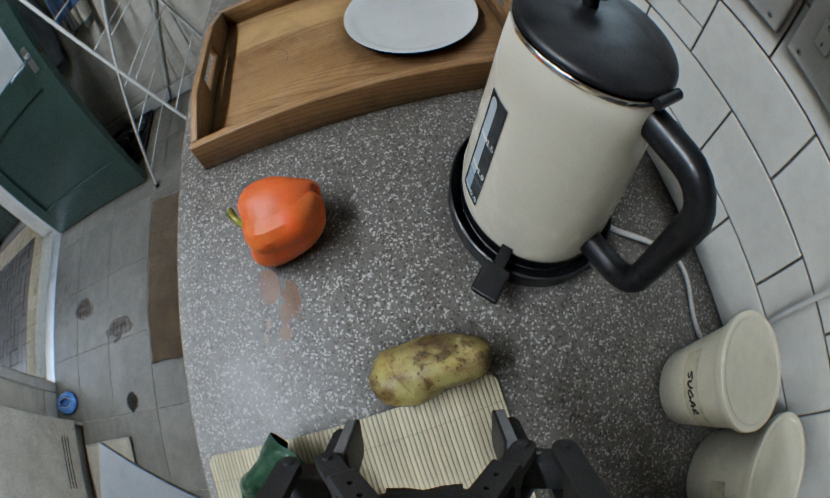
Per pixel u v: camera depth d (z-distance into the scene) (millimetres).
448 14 474
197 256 364
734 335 218
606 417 307
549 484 139
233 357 328
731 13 198
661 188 393
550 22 172
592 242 299
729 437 242
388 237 370
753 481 173
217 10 543
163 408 1122
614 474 287
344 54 453
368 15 473
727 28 212
